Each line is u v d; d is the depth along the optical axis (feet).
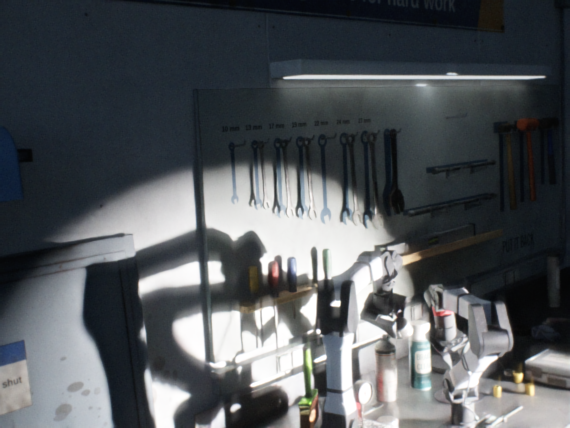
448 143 9.771
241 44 7.288
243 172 7.267
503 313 6.391
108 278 6.232
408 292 9.281
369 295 7.227
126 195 6.438
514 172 11.038
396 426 6.992
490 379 8.233
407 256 8.806
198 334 7.062
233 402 7.205
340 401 6.172
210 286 7.037
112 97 6.300
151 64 6.562
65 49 5.979
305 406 7.054
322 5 8.055
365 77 8.206
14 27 5.676
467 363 6.695
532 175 11.057
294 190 7.777
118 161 6.368
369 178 8.644
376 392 7.827
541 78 11.684
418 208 9.356
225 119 7.078
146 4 6.500
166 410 6.835
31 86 5.791
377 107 8.693
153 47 6.570
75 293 6.017
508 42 10.918
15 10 5.676
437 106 9.557
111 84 6.288
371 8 8.648
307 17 7.924
